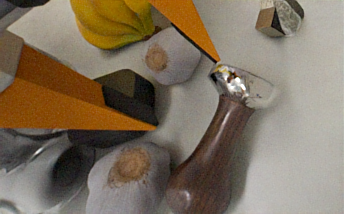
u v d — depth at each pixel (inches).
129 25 9.40
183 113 7.79
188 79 8.57
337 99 7.49
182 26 4.33
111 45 9.32
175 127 7.53
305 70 8.26
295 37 9.16
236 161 6.72
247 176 6.45
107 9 8.11
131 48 9.78
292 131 7.06
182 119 7.67
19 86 2.91
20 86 2.92
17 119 3.01
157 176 5.74
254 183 6.33
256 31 9.57
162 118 7.76
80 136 6.21
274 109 7.54
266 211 5.91
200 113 7.73
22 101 2.98
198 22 4.55
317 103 7.49
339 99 7.49
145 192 5.34
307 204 5.90
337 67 8.18
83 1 8.56
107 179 5.24
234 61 8.82
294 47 8.89
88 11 8.47
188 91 8.27
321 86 7.83
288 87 7.94
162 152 6.30
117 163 5.59
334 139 6.78
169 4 4.00
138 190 5.26
